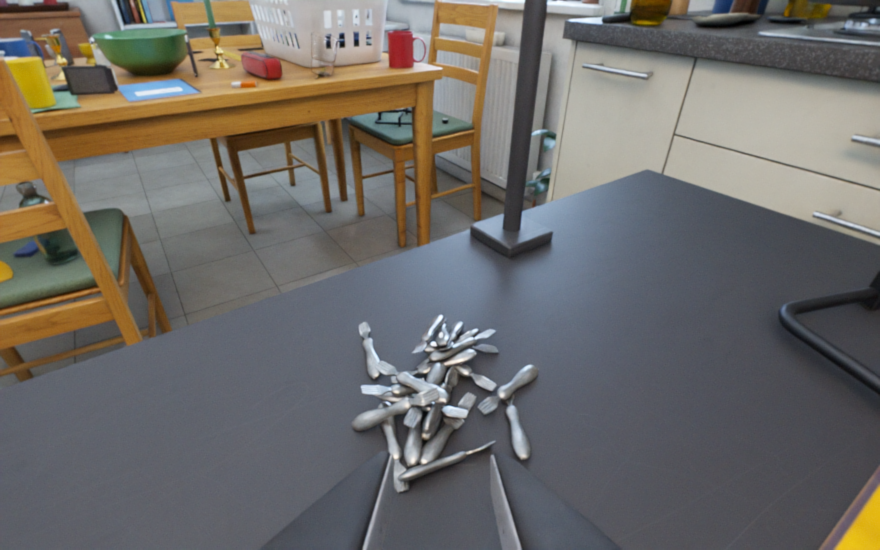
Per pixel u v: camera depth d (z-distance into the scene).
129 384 0.308
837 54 0.688
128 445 0.268
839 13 1.118
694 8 1.389
